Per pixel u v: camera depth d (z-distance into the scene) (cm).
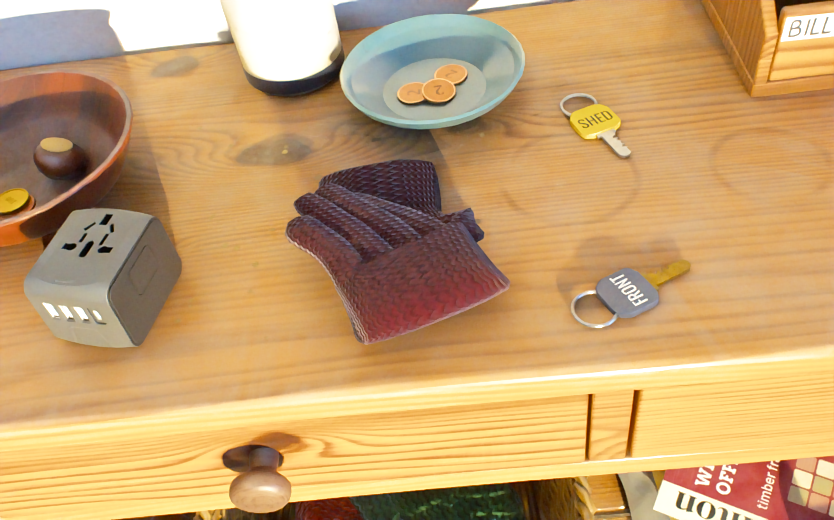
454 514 88.3
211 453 49.0
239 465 50.3
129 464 49.5
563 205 50.1
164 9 65.6
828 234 46.2
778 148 51.3
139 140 59.6
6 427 43.8
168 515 119.0
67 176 55.0
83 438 44.4
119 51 68.3
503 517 87.0
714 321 43.1
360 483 53.2
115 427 43.7
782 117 53.2
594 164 52.3
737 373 42.2
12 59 68.5
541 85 58.6
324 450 49.4
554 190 51.1
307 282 48.2
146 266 45.8
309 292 47.7
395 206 47.5
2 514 53.8
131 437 44.6
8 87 57.6
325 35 59.1
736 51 56.7
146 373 45.0
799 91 54.6
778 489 86.5
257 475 46.6
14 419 44.0
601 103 56.4
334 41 60.4
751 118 53.5
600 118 54.6
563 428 48.6
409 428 47.9
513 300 45.5
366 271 43.3
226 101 61.7
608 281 45.1
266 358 44.8
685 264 45.4
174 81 64.3
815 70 53.3
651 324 43.4
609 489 96.3
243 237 51.5
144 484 51.5
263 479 46.5
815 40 51.6
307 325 46.0
